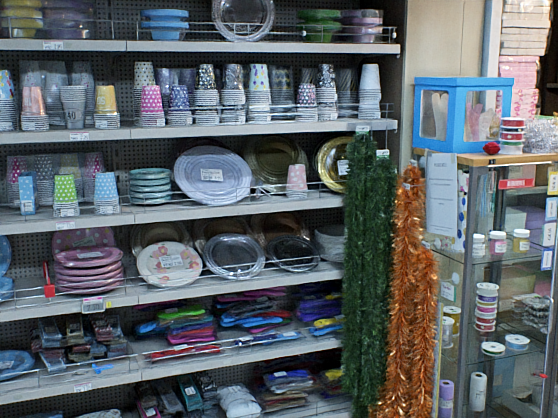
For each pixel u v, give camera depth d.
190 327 2.521
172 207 2.305
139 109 2.149
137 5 2.400
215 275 2.360
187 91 2.239
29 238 2.419
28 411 2.542
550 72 5.146
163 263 2.399
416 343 2.480
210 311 2.742
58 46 2.003
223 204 2.320
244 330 2.678
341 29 2.406
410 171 2.443
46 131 2.063
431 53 2.500
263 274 2.481
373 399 2.561
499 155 2.265
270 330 2.678
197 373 2.674
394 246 2.432
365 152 2.409
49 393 2.202
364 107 2.514
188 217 2.261
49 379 2.258
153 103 2.177
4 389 2.189
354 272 2.472
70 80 2.366
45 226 2.093
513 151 2.291
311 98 2.382
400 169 2.556
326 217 2.858
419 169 2.420
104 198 2.180
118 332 2.401
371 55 2.624
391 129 2.595
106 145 2.456
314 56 2.693
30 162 2.370
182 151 2.464
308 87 2.375
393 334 2.469
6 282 2.238
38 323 2.432
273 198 2.463
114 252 2.335
